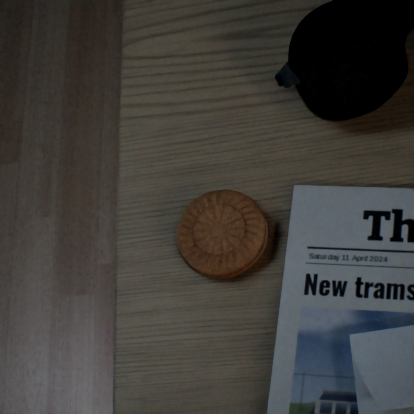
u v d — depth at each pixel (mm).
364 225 464
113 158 1399
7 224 1394
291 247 468
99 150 1410
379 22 474
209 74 527
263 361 454
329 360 441
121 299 484
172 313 474
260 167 496
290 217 475
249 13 538
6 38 1542
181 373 460
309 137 497
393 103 494
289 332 451
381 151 484
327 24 478
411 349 425
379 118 492
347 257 459
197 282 478
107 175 1389
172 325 472
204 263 468
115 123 1423
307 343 447
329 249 463
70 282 1332
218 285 475
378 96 473
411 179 474
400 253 454
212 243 470
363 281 453
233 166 500
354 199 471
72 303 1318
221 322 466
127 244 496
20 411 1269
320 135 496
